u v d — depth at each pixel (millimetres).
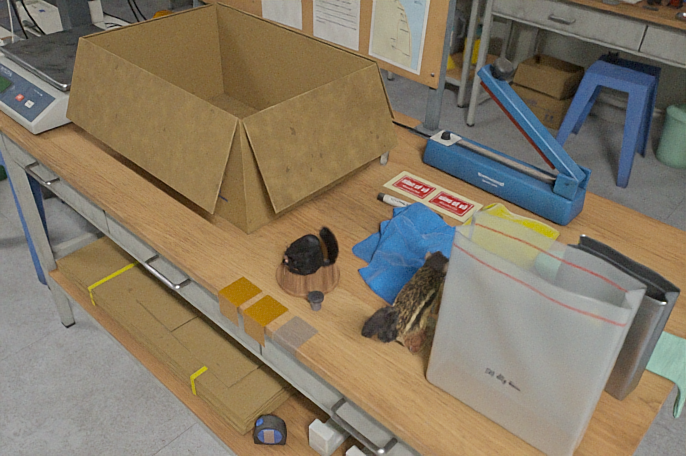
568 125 2772
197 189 1009
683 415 1775
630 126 2627
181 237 1069
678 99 3003
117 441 1644
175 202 1153
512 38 3458
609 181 2785
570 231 1123
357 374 842
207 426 1423
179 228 1090
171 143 1042
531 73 3109
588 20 2527
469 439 767
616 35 2478
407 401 809
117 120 1131
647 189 2742
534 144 1127
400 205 1151
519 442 766
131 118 1105
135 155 1106
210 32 1412
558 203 1112
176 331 1553
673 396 1828
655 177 2827
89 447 1627
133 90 1096
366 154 1131
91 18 1831
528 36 3388
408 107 3320
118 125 1131
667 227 1143
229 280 985
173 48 1356
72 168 1235
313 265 960
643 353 762
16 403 1729
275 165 992
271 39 1312
